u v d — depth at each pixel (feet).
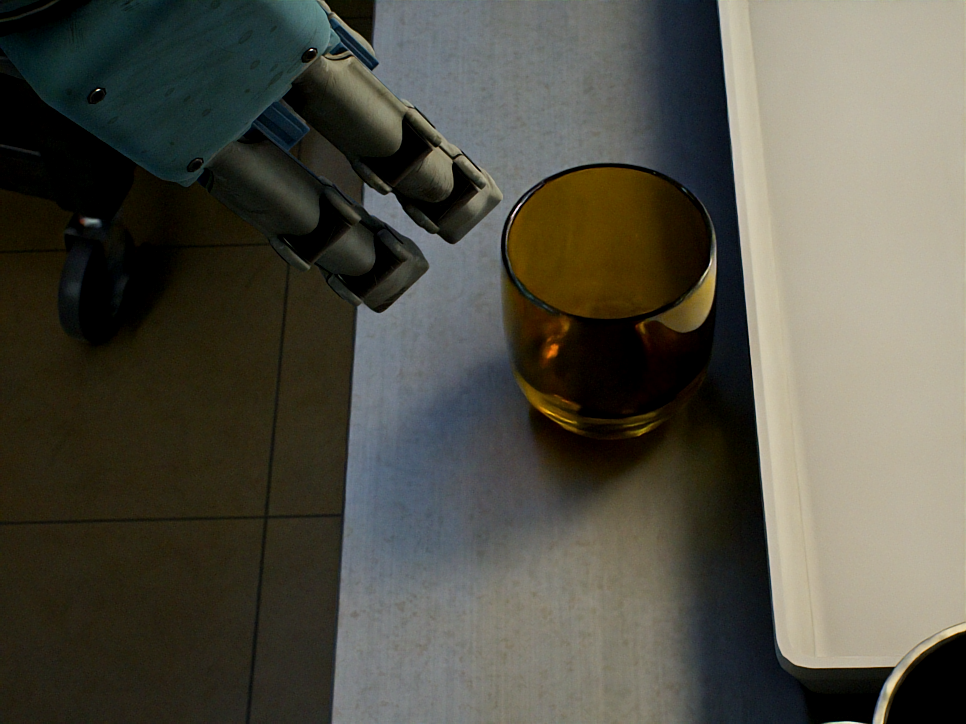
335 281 1.744
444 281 2.715
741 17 2.963
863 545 2.410
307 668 5.724
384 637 2.382
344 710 2.326
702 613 2.380
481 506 2.489
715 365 2.604
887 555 2.400
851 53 2.922
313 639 5.781
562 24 3.011
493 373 2.615
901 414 2.525
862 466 2.480
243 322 6.516
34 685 5.736
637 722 2.297
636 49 2.970
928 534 2.415
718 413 2.557
